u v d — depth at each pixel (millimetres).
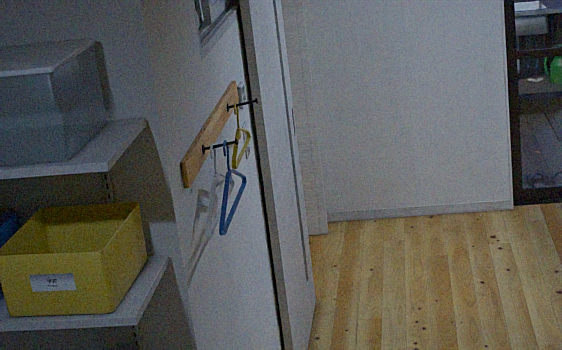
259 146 3618
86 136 2198
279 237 3742
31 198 2417
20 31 2277
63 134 2237
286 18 5181
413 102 5454
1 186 2414
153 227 2408
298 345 4039
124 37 2256
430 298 4669
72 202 2408
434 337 4312
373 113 5499
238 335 3053
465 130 5476
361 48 5385
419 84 5417
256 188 3595
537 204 5617
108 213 2370
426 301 4645
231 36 3323
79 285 2118
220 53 3109
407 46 5354
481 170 5543
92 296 2123
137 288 2246
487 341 4224
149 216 2399
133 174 2367
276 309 3845
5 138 2265
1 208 2434
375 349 4274
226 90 3137
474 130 5470
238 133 3064
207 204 2757
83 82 2303
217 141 2961
